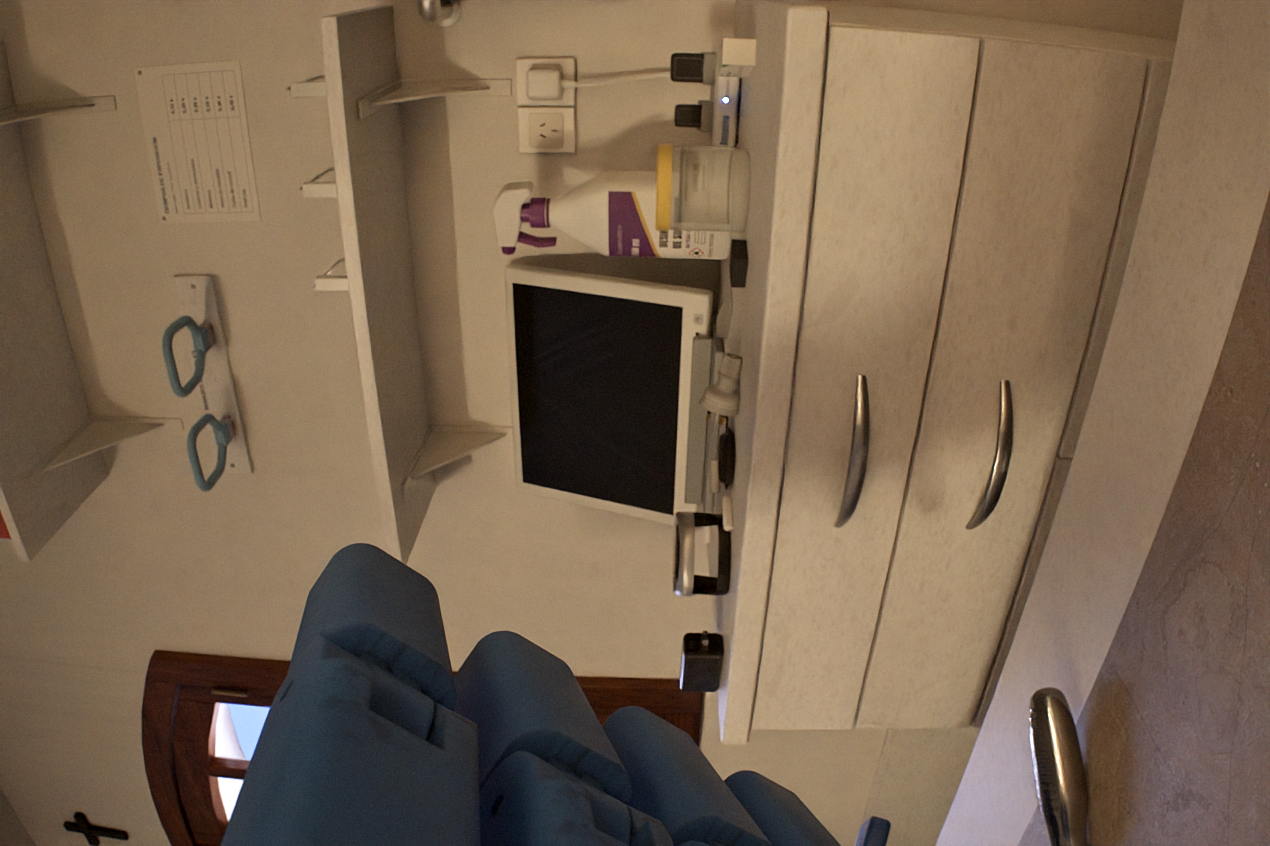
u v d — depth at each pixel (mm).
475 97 1020
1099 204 633
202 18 968
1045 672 517
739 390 839
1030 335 688
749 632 830
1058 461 747
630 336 1087
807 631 844
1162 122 394
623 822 71
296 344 1182
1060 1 945
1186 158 375
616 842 64
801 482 760
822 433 736
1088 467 476
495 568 1366
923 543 791
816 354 700
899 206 640
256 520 1331
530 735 78
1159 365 404
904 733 1522
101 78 1000
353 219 892
